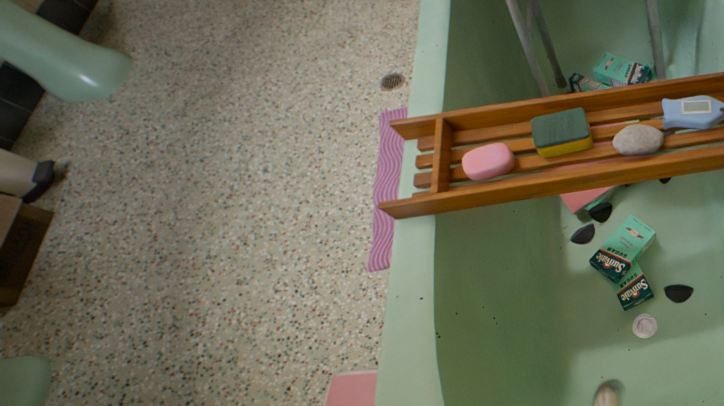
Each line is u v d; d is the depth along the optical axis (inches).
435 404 18.59
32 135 52.32
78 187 48.93
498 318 27.20
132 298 43.10
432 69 26.76
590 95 23.55
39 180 47.37
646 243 35.28
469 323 23.40
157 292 43.30
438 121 23.02
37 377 39.17
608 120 24.26
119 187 48.77
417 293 20.65
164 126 52.35
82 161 50.46
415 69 26.81
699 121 22.90
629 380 33.28
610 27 48.54
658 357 34.36
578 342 35.04
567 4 46.37
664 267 37.65
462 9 31.38
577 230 39.22
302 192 47.82
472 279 25.05
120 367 40.25
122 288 43.59
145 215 47.13
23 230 44.83
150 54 57.65
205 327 41.64
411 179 23.37
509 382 25.61
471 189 21.18
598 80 44.52
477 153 22.17
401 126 23.29
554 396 30.04
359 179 48.34
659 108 24.40
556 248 38.55
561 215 39.99
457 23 30.10
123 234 46.20
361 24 58.99
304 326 41.42
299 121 52.10
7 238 43.58
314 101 53.37
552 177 21.34
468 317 23.50
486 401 22.02
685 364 33.79
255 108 53.16
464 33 30.96
